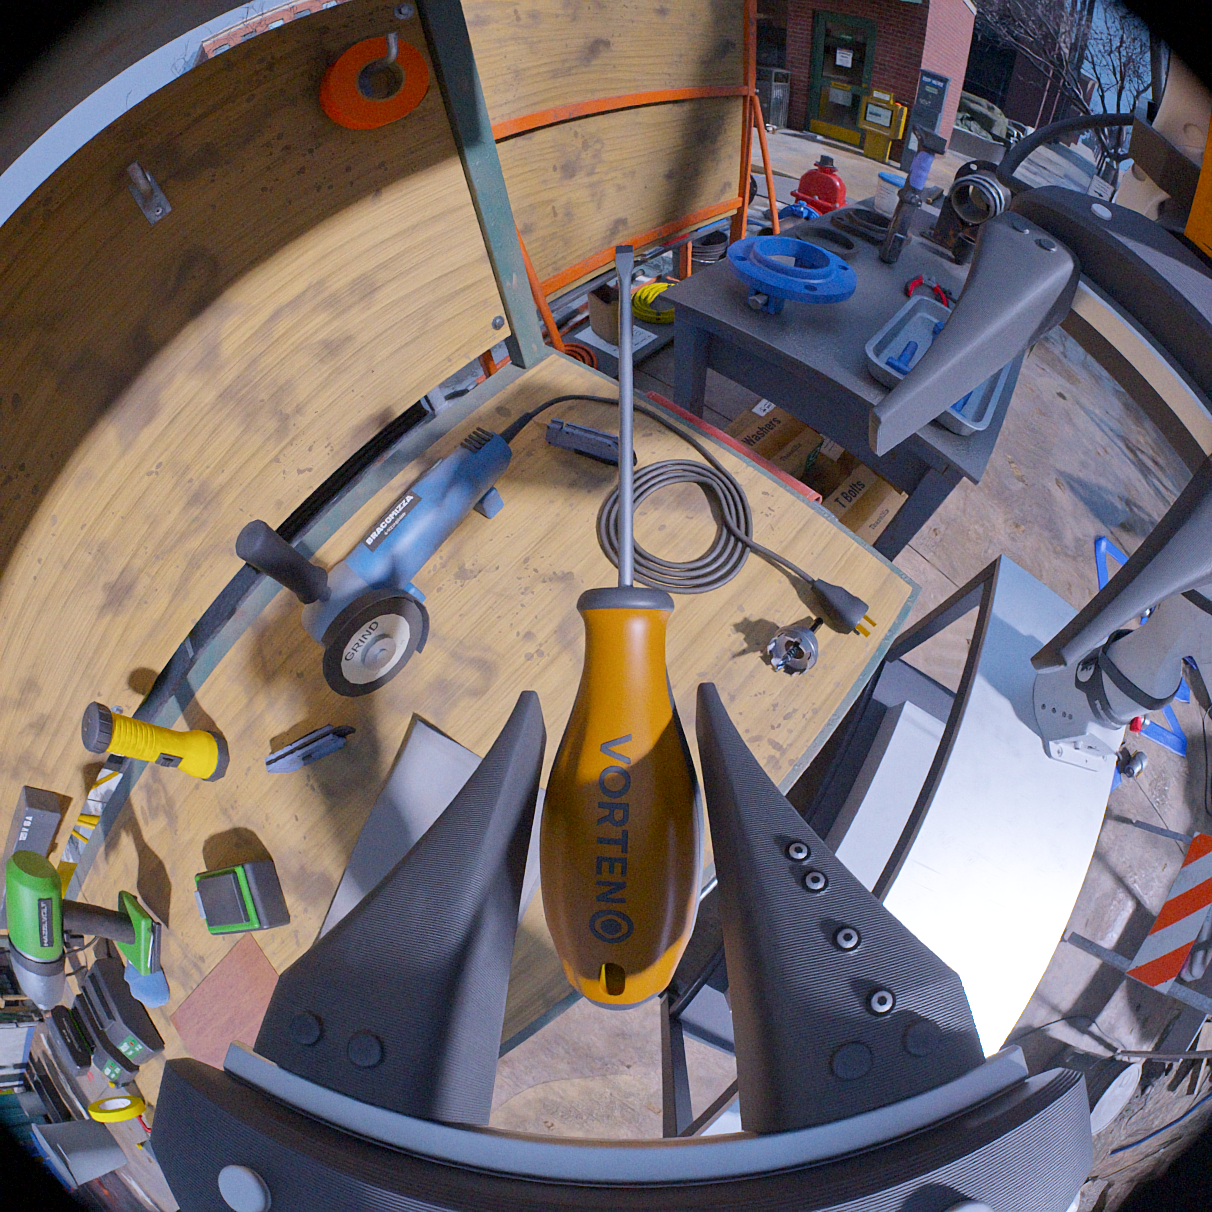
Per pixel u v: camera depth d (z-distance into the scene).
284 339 0.336
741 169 1.206
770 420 1.099
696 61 0.717
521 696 0.092
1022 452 1.511
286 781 0.416
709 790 0.076
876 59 2.216
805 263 0.656
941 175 3.400
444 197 0.343
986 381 0.568
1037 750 0.478
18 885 0.125
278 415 0.386
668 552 0.475
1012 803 0.458
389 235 0.338
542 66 0.563
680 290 0.692
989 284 0.059
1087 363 1.774
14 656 0.212
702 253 1.818
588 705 0.086
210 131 0.132
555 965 0.334
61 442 0.194
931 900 0.431
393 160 0.274
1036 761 0.472
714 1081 0.837
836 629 0.427
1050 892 0.389
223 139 0.146
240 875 0.326
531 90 0.610
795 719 0.400
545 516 0.505
